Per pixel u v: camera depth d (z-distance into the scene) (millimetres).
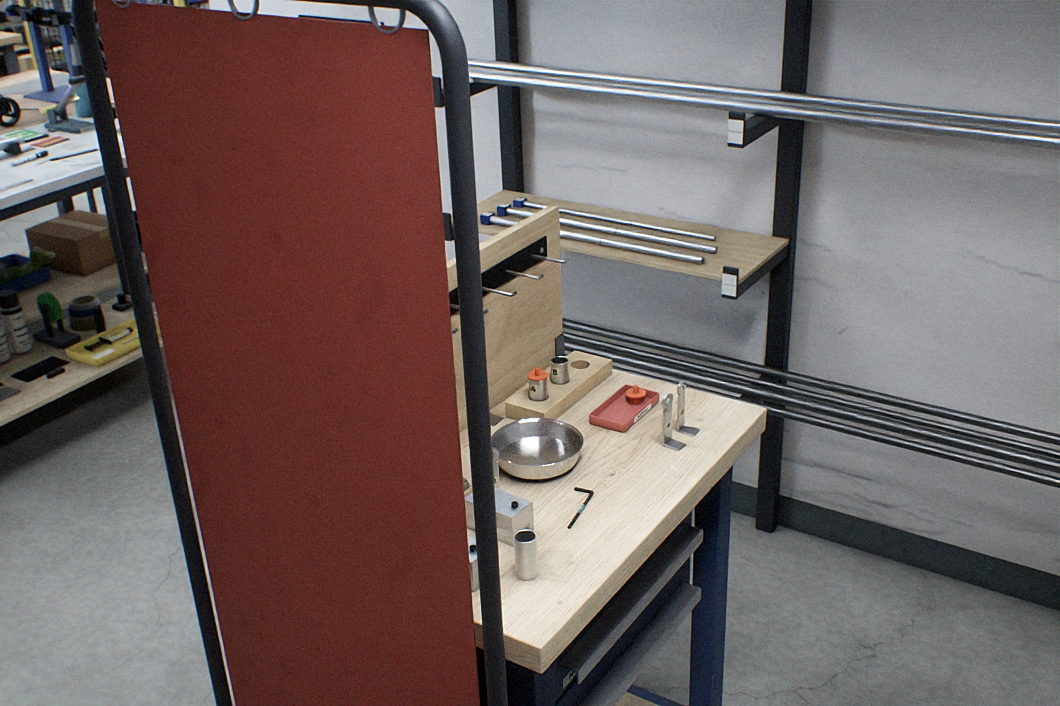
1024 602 2907
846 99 2567
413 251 1259
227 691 1882
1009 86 2455
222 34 1289
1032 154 2484
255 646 1771
